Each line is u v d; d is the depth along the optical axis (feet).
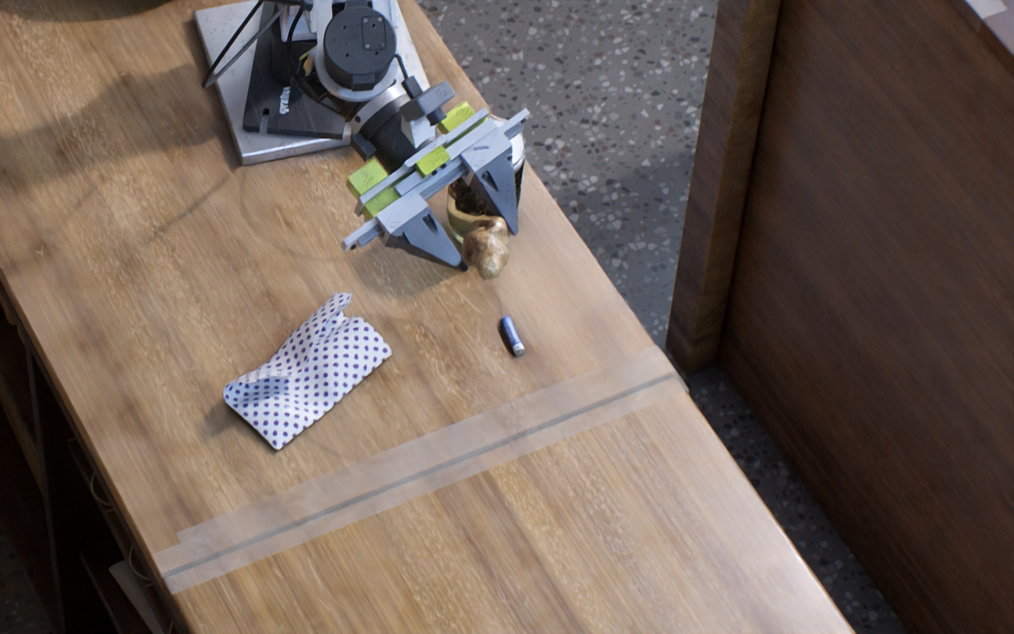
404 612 8.577
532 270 9.397
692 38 13.942
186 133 9.817
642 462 8.901
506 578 8.644
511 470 8.894
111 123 9.855
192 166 9.721
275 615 8.582
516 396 9.074
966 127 9.970
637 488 8.839
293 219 9.561
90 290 9.390
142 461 8.951
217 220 9.566
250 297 9.355
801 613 8.540
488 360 9.167
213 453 8.964
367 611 8.582
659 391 9.070
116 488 8.890
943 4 9.834
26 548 11.816
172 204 9.616
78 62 10.041
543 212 9.553
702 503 8.798
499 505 8.812
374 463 8.922
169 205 9.613
